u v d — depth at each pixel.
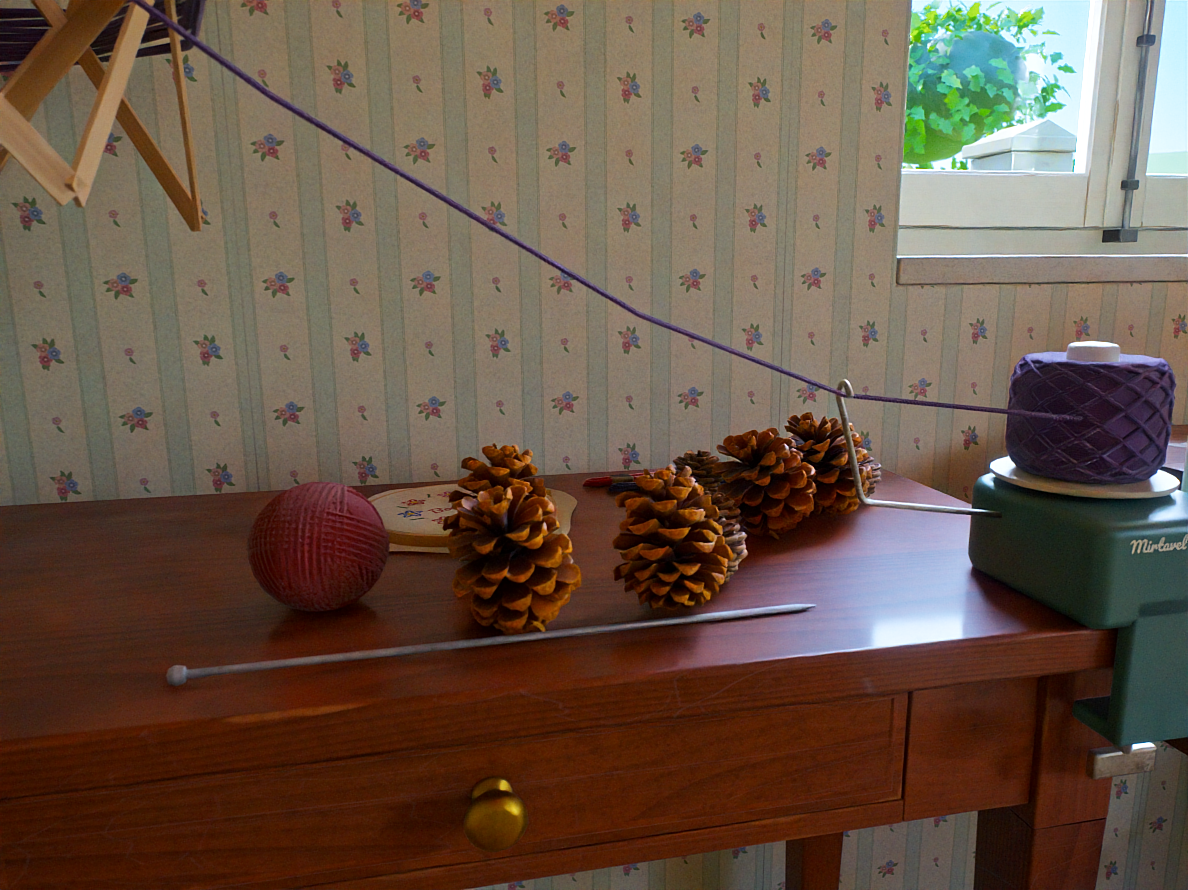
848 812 0.519
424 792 0.458
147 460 0.795
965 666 0.466
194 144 0.753
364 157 0.784
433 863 0.467
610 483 0.799
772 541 0.635
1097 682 0.532
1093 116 1.401
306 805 0.446
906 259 0.916
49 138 0.729
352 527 0.489
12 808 0.414
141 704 0.401
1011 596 0.524
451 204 0.378
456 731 0.411
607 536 0.650
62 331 0.760
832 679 0.450
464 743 0.414
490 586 0.444
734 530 0.541
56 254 0.747
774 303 0.894
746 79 0.844
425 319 0.823
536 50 0.798
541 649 0.456
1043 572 0.500
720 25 0.828
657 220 0.852
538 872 0.482
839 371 0.925
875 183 0.892
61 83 0.723
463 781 0.462
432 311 0.823
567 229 0.835
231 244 0.775
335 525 0.484
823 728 0.504
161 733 0.382
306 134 0.770
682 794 0.492
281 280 0.789
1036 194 1.403
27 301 0.749
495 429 0.858
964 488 0.986
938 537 0.641
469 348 0.837
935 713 0.518
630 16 0.809
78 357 0.766
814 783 0.510
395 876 0.464
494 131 0.804
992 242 1.419
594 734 0.473
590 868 0.489
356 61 0.768
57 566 0.592
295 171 0.774
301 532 0.478
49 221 0.741
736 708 0.441
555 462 0.878
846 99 0.869
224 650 0.457
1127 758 0.517
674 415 0.895
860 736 0.510
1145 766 0.521
